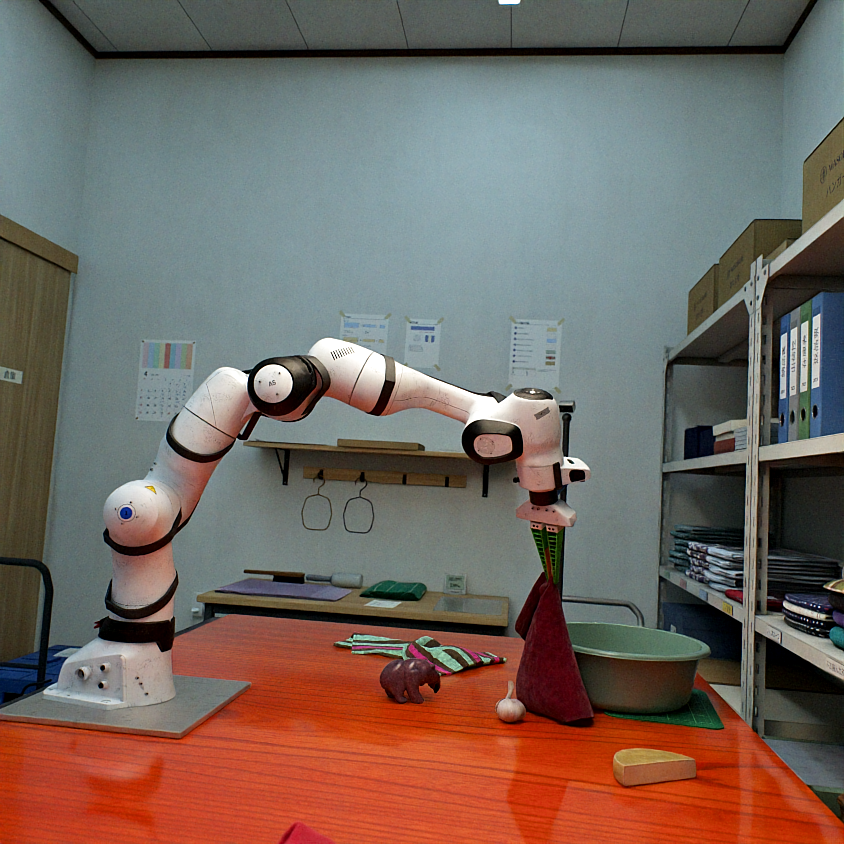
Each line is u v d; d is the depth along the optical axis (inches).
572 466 56.05
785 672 97.57
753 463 74.67
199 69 140.70
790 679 93.80
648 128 130.25
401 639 82.81
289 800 40.00
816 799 44.39
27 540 126.75
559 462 55.48
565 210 130.60
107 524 51.83
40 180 128.74
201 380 135.28
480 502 127.81
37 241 124.80
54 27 130.49
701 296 112.63
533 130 132.50
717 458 88.42
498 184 132.35
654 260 128.13
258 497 132.20
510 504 127.21
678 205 128.50
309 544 130.45
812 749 67.16
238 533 132.03
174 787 40.79
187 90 140.60
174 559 132.91
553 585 59.31
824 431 62.38
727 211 127.49
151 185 139.71
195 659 68.71
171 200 139.00
